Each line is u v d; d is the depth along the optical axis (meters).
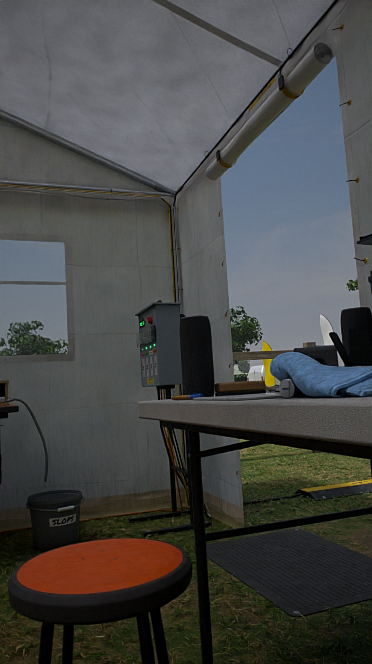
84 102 3.049
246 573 2.118
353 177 1.841
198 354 1.168
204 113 2.828
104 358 3.406
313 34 2.051
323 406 0.579
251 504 3.336
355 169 1.832
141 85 2.744
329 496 3.411
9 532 3.025
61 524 2.588
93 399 3.350
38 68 2.874
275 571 2.121
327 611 1.731
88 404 3.335
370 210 1.762
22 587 0.859
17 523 3.108
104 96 2.934
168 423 1.325
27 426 3.195
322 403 0.583
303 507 3.205
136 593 0.822
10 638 1.672
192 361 1.167
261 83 2.499
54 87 2.998
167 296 3.607
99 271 3.466
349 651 1.466
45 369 3.272
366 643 1.505
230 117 2.805
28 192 3.374
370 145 1.756
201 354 1.169
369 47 1.747
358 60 1.798
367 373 0.658
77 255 3.433
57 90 3.018
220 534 1.278
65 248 3.411
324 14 1.929
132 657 1.505
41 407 3.236
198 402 0.955
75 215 3.458
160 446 3.459
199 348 1.170
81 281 3.418
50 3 2.384
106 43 2.520
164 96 2.779
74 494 2.809
